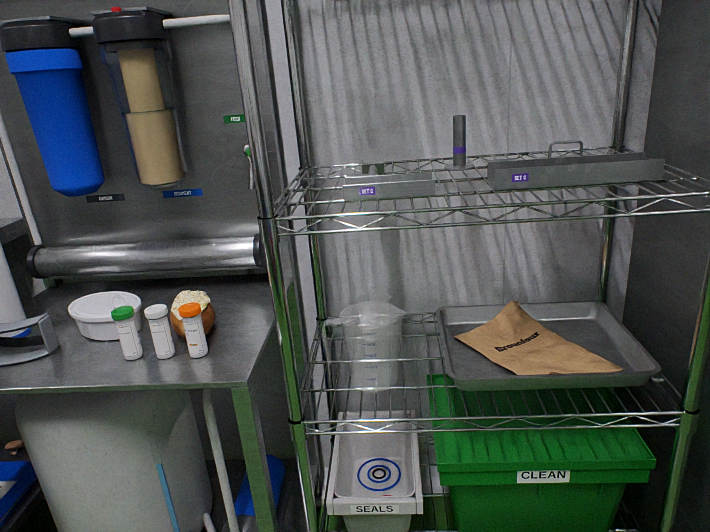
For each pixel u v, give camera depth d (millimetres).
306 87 1150
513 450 1036
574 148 1164
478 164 1190
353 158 1202
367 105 1157
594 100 1124
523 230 1241
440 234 1257
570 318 1190
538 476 1009
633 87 1110
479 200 1220
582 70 1104
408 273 1300
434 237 1261
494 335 1145
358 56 1120
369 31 1101
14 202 1293
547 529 1101
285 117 1177
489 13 1075
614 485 1032
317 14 1095
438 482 1512
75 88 986
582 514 1074
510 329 1165
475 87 1129
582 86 1115
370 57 1119
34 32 913
